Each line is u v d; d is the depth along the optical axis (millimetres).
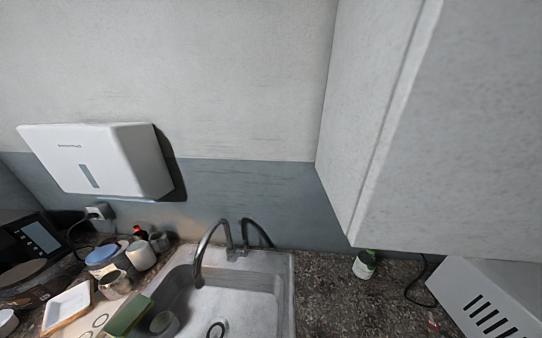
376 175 150
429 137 128
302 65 378
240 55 383
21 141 581
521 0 89
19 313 474
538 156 126
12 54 439
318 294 526
